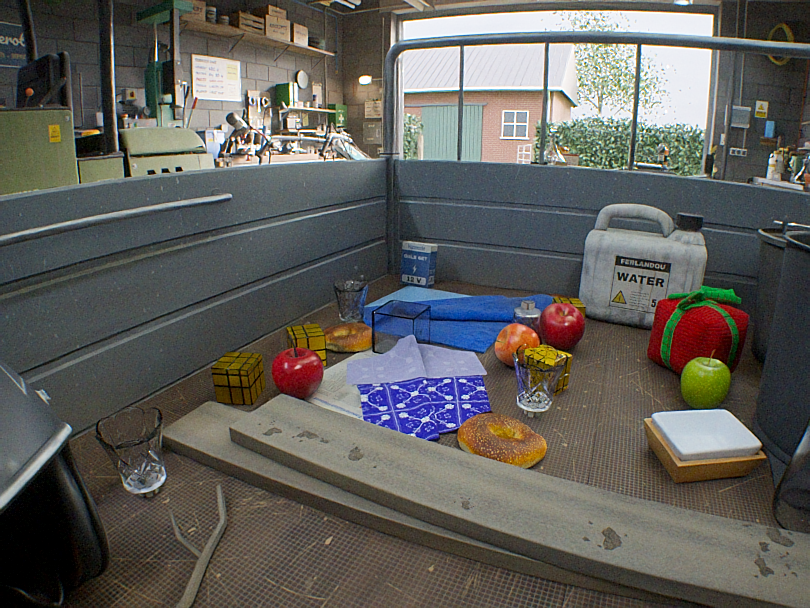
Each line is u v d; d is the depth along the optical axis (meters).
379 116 6.894
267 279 0.878
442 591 0.364
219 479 0.492
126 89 3.351
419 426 0.596
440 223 1.235
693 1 4.727
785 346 0.489
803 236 0.551
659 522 0.373
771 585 0.290
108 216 0.516
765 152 4.877
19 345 0.463
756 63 4.596
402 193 1.254
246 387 0.638
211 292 0.749
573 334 0.805
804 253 0.450
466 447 0.538
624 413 0.631
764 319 0.754
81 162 1.707
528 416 0.630
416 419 0.613
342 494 0.449
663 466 0.514
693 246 0.852
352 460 0.468
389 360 0.771
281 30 5.133
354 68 6.824
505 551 0.380
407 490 0.426
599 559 0.340
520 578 0.375
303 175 0.920
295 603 0.347
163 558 0.378
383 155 1.231
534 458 0.518
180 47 4.235
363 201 1.157
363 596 0.358
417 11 6.311
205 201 0.655
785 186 3.584
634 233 0.948
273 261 0.882
